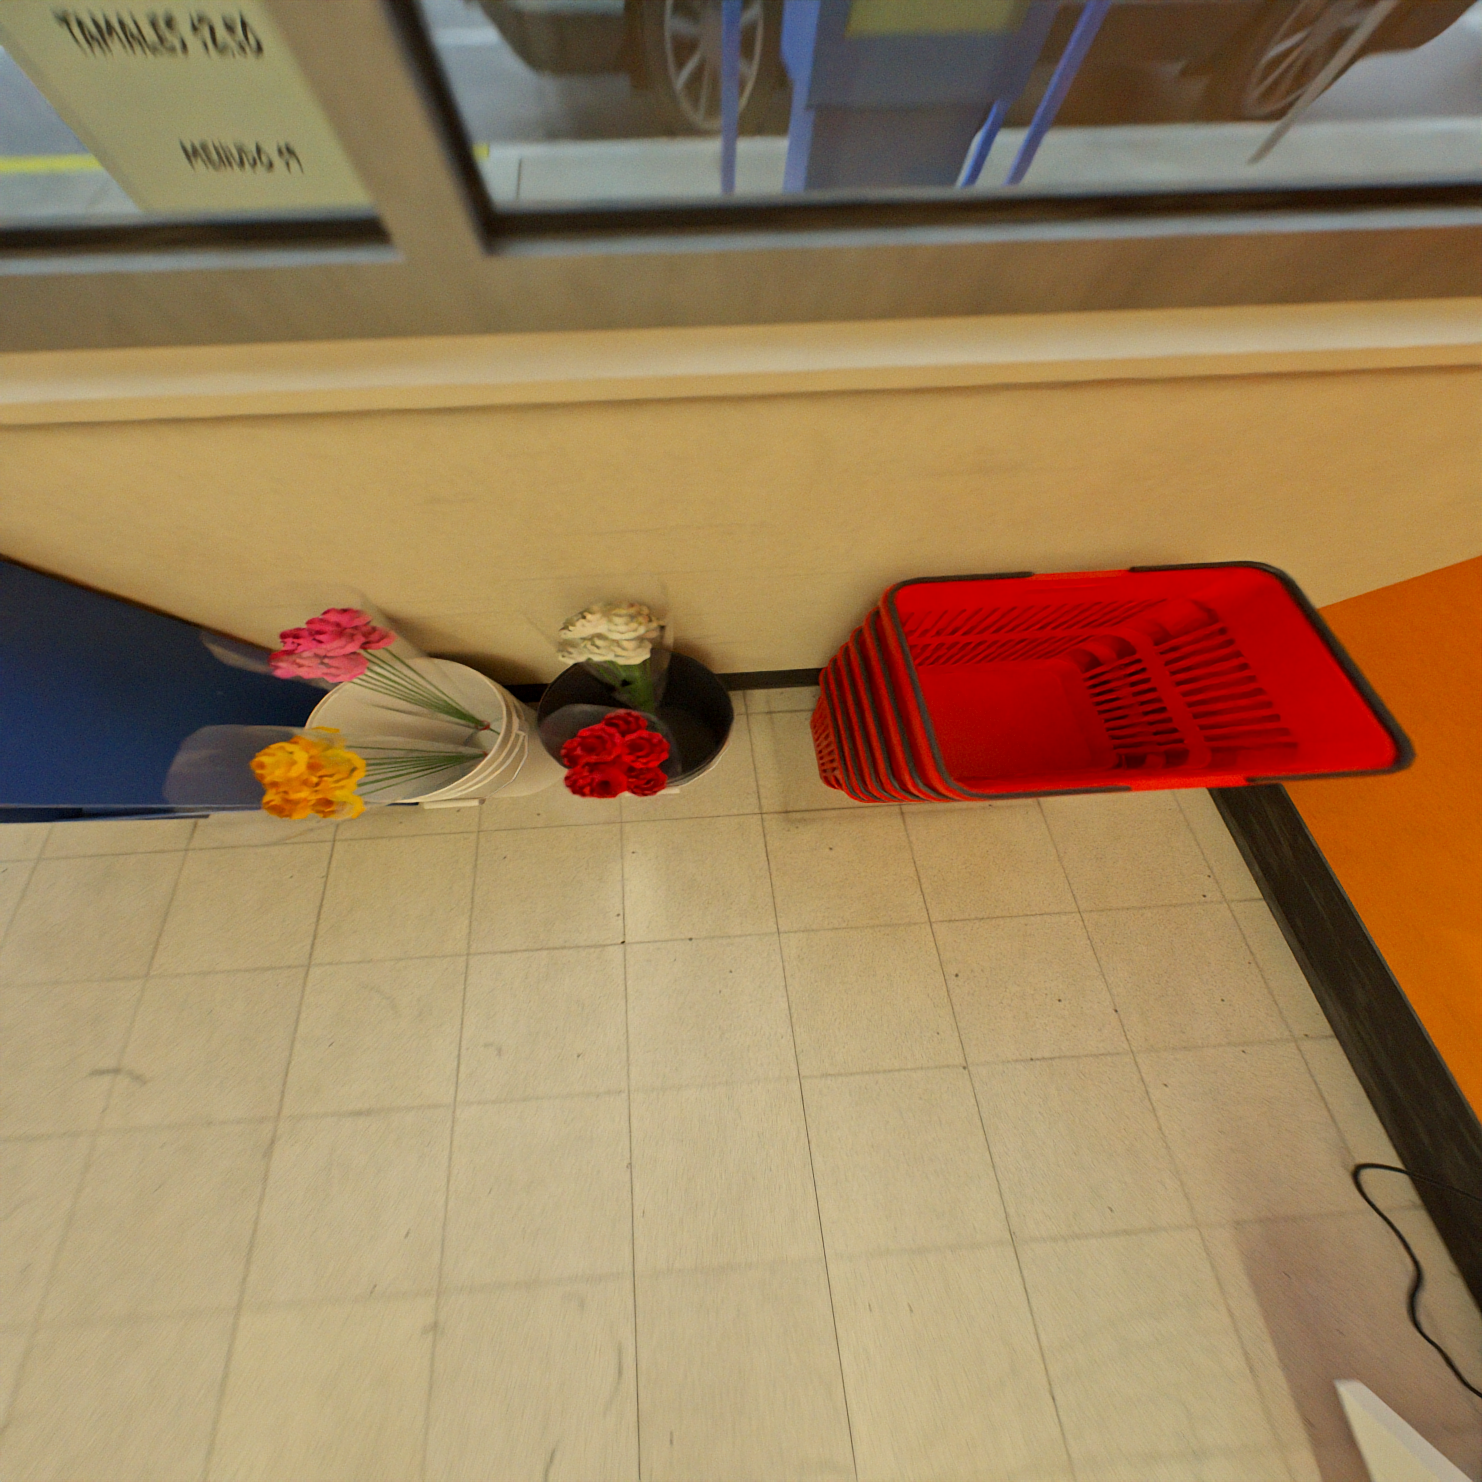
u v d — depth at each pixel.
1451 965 0.531
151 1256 0.551
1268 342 0.227
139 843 0.733
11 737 0.321
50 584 0.348
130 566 0.353
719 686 0.526
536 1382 0.512
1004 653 0.540
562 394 0.224
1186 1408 0.505
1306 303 0.238
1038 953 0.674
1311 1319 0.531
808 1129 0.596
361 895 0.704
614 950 0.675
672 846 0.732
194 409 0.220
